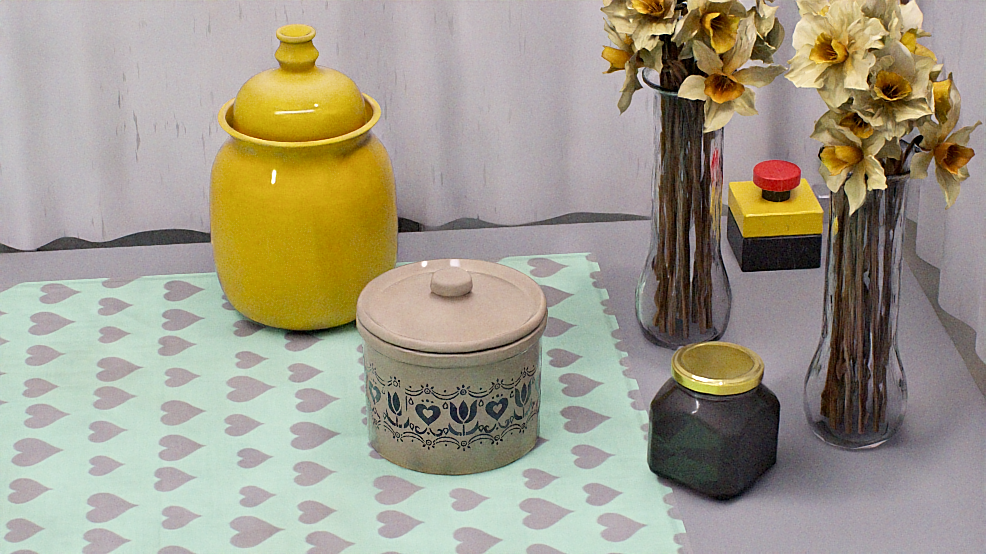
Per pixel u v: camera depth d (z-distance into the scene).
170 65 2.092
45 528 1.731
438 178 2.148
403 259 2.109
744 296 2.043
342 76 1.950
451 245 2.133
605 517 1.739
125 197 2.140
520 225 2.292
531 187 2.158
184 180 2.142
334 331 1.990
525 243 2.135
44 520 1.740
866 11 1.707
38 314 2.020
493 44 2.093
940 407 1.877
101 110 2.094
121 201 2.139
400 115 2.136
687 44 1.824
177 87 2.101
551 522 1.734
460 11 2.093
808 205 2.074
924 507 1.750
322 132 1.912
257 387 1.909
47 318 2.014
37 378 1.924
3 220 2.127
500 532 1.722
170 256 2.117
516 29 2.090
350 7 2.069
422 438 1.779
